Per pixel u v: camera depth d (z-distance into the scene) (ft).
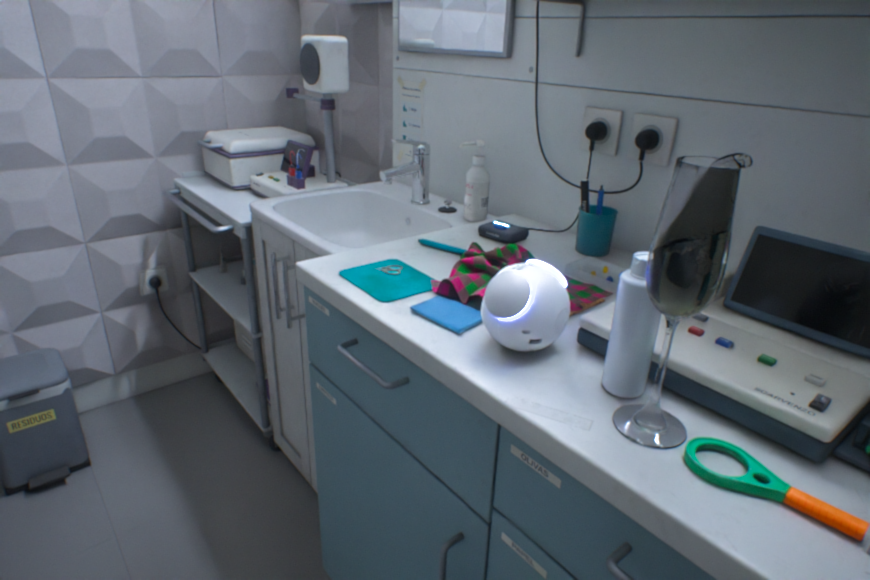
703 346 2.227
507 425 2.124
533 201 4.224
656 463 1.830
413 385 2.668
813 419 1.813
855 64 2.547
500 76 4.193
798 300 2.308
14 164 5.373
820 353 2.206
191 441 6.173
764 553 1.519
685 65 3.129
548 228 4.080
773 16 2.781
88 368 6.334
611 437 1.942
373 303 2.850
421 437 2.722
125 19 5.540
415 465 2.833
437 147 4.946
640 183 3.506
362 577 3.752
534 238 3.864
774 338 2.308
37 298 5.779
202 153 6.433
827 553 1.526
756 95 2.887
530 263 2.405
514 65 4.066
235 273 6.555
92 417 6.498
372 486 3.294
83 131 5.580
